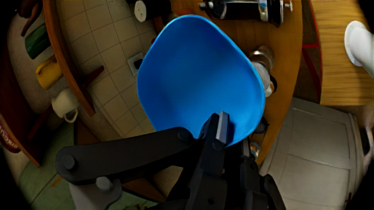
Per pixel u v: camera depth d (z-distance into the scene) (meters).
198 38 0.105
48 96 0.239
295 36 0.203
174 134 0.052
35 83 0.181
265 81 0.205
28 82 0.150
